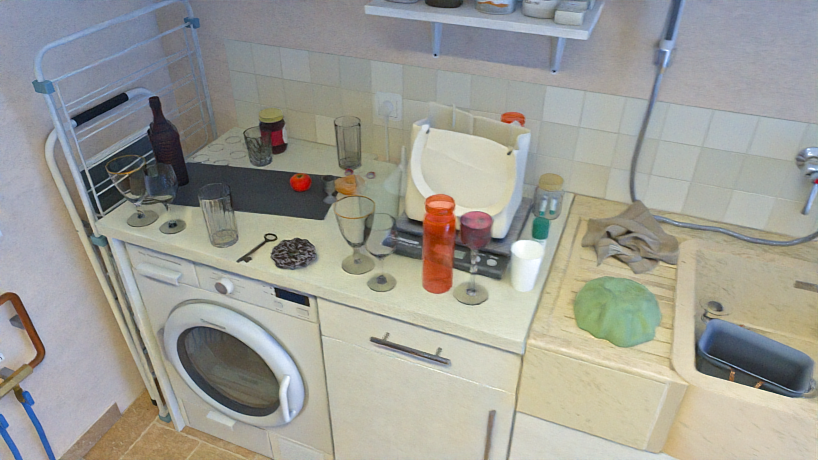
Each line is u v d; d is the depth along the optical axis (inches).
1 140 60.33
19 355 67.73
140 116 76.69
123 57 72.17
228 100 78.44
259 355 63.74
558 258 57.18
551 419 52.46
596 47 57.54
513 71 61.90
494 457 59.28
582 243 59.40
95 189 70.00
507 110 64.27
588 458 54.15
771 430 44.24
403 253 56.69
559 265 56.32
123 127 74.51
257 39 71.62
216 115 80.65
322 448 72.37
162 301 68.16
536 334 49.02
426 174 55.87
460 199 55.51
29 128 62.86
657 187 62.60
